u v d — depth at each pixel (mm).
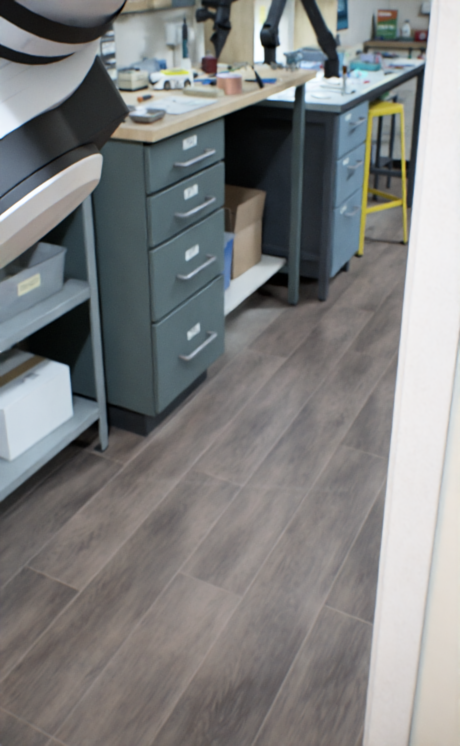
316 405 2710
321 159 3310
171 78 2667
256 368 2955
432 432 763
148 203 2194
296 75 2974
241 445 2494
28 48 238
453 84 644
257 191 3339
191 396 2773
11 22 217
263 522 2156
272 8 3202
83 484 2318
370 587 1932
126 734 1574
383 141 5576
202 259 2538
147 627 1824
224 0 2760
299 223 3333
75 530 2133
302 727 1585
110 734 1575
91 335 2477
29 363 2326
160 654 1753
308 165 3349
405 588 844
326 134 3230
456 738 898
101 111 272
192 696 1653
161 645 1776
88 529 2136
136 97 2553
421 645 875
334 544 2073
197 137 2367
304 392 2791
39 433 2247
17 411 2146
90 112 269
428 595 849
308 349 3092
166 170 2234
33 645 1779
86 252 2252
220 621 1838
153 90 2680
